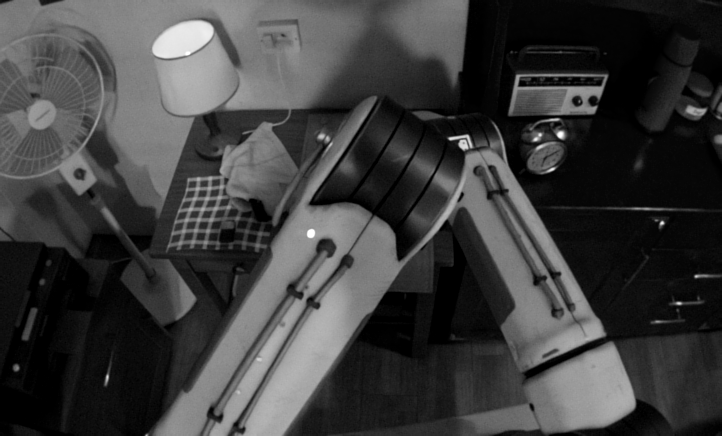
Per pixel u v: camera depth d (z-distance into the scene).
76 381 1.085
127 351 1.380
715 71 1.153
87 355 1.164
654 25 1.075
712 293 1.343
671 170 1.059
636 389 1.571
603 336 0.444
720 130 1.133
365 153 0.328
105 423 1.216
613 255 1.188
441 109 1.404
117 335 1.259
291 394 0.345
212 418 0.327
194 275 1.303
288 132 1.382
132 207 1.919
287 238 0.351
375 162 0.331
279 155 1.330
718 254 1.153
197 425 0.338
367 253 0.339
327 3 1.158
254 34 1.240
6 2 1.107
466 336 1.628
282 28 1.186
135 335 1.451
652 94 1.046
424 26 1.198
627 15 1.067
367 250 0.339
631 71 1.206
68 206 1.916
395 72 1.326
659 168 1.064
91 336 1.173
